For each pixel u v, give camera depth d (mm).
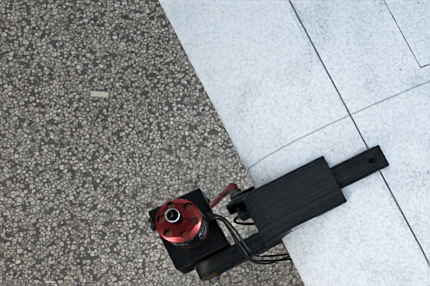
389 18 637
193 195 600
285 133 603
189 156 1552
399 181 601
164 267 1500
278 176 600
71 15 1610
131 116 1567
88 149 1548
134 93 1578
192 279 1497
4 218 1512
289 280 1502
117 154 1548
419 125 616
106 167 1541
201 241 589
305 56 615
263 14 620
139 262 1501
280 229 585
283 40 617
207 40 619
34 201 1521
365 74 619
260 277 1502
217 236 595
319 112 607
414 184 602
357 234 589
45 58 1587
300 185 591
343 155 601
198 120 1570
